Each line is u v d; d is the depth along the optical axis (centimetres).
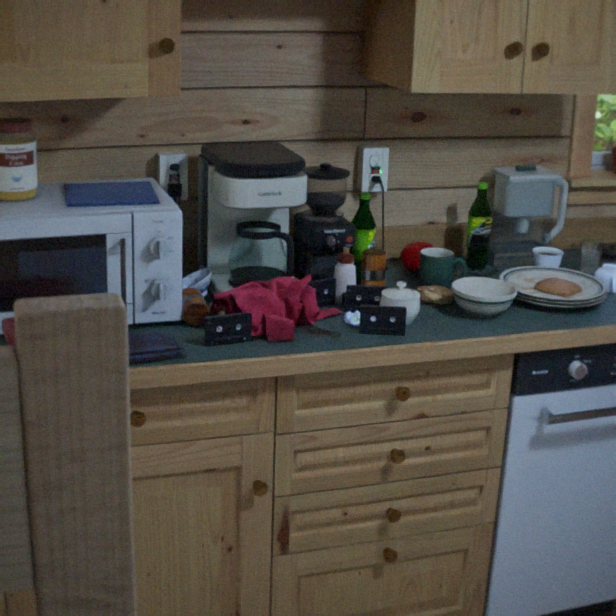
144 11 225.0
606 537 276.0
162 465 230.6
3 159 233.1
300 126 277.4
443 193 296.0
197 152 271.2
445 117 289.0
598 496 270.4
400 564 259.7
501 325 249.5
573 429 260.7
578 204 310.7
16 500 45.7
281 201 246.4
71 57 223.6
